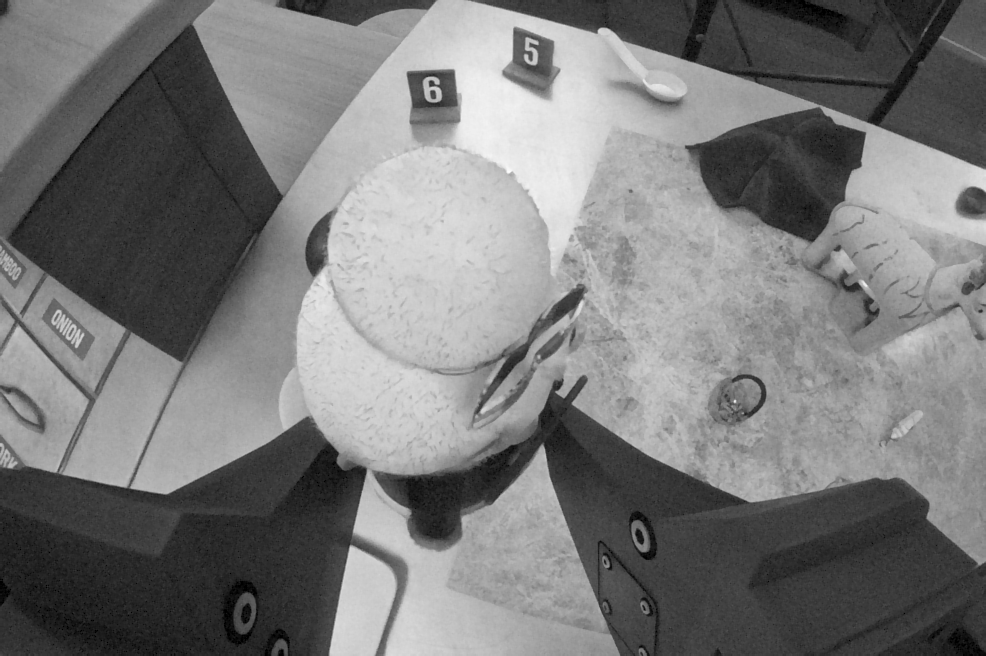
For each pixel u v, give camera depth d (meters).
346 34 0.776
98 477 0.241
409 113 0.561
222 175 0.365
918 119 2.090
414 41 0.633
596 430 0.092
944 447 0.413
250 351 0.364
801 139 0.620
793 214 0.558
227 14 0.765
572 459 0.089
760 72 0.918
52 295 0.314
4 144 0.153
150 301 0.291
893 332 0.420
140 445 0.276
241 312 0.383
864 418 0.428
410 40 0.633
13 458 0.205
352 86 0.711
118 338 0.321
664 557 0.058
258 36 0.743
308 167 0.492
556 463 0.097
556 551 0.324
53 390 0.263
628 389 0.419
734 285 0.498
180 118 0.300
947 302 0.369
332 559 0.062
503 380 0.053
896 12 2.487
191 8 0.278
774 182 0.569
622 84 0.644
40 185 0.177
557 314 0.059
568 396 0.069
